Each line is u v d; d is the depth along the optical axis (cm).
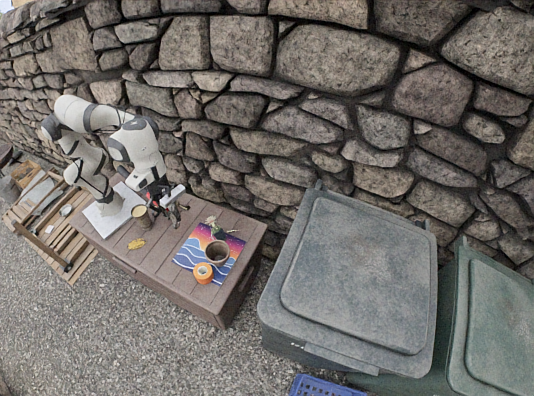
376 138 68.9
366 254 60.4
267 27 57.6
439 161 62.2
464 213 67.6
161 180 68.7
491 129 44.2
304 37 55.5
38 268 171.1
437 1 30.8
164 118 113.7
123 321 146.1
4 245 187.1
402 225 68.0
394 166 71.5
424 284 53.8
